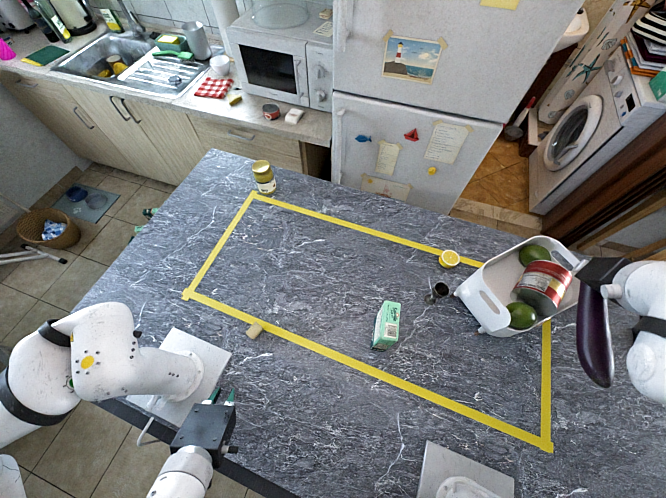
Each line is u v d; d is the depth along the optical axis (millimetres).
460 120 830
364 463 637
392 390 710
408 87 799
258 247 923
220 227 964
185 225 970
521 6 581
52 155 1991
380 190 1201
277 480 623
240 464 638
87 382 435
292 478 625
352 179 1205
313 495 610
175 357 641
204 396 698
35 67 1399
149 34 1549
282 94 1180
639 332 309
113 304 518
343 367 738
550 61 2041
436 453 636
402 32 692
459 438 658
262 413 688
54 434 1346
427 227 955
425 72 749
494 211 1977
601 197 1456
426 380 720
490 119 796
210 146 1466
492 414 681
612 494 605
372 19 690
